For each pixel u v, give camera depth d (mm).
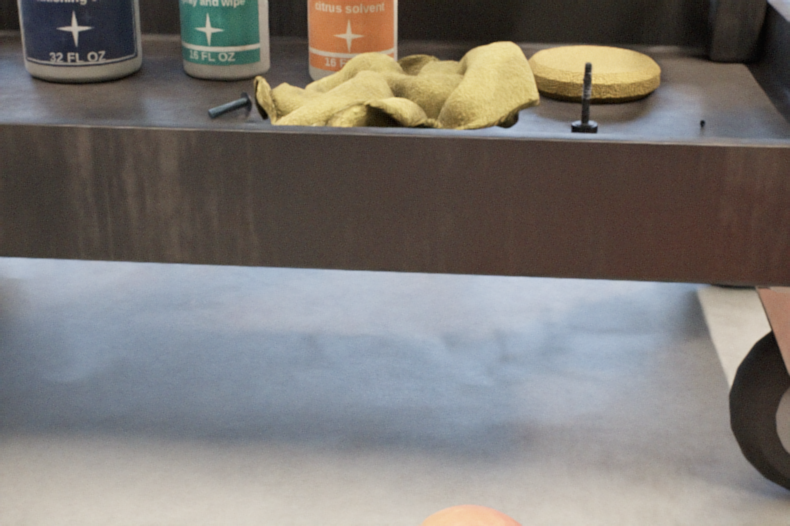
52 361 938
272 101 796
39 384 904
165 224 680
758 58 1014
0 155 673
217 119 856
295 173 663
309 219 672
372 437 837
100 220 682
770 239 654
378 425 852
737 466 806
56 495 770
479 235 667
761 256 658
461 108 740
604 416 865
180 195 673
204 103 895
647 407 878
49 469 798
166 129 660
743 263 661
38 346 961
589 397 891
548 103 900
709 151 639
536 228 663
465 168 654
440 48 1064
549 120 859
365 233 672
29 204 682
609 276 670
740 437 754
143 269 1104
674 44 1056
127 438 834
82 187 676
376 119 738
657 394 895
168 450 820
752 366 739
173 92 923
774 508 761
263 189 668
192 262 688
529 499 769
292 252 680
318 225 673
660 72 925
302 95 807
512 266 672
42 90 926
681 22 1048
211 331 988
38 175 676
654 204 652
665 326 1001
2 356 945
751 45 1009
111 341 970
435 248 672
